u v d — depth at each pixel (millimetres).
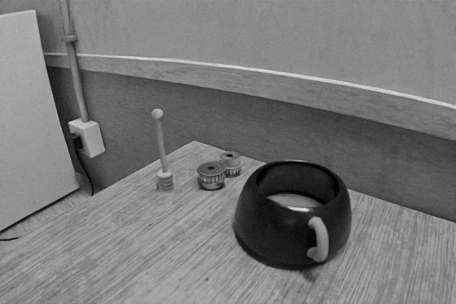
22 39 551
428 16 224
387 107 282
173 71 443
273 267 246
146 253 262
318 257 208
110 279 232
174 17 402
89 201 333
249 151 431
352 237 275
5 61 536
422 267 232
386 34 256
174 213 316
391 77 272
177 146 528
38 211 722
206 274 241
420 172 293
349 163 343
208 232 289
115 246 269
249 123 408
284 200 316
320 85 317
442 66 236
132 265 248
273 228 230
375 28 259
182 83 445
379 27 257
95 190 819
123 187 361
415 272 228
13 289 211
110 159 718
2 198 612
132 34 471
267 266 248
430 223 284
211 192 351
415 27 236
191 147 461
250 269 245
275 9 312
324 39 296
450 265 228
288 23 311
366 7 255
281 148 395
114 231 288
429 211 302
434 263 234
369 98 290
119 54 515
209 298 218
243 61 369
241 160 392
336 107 317
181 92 461
